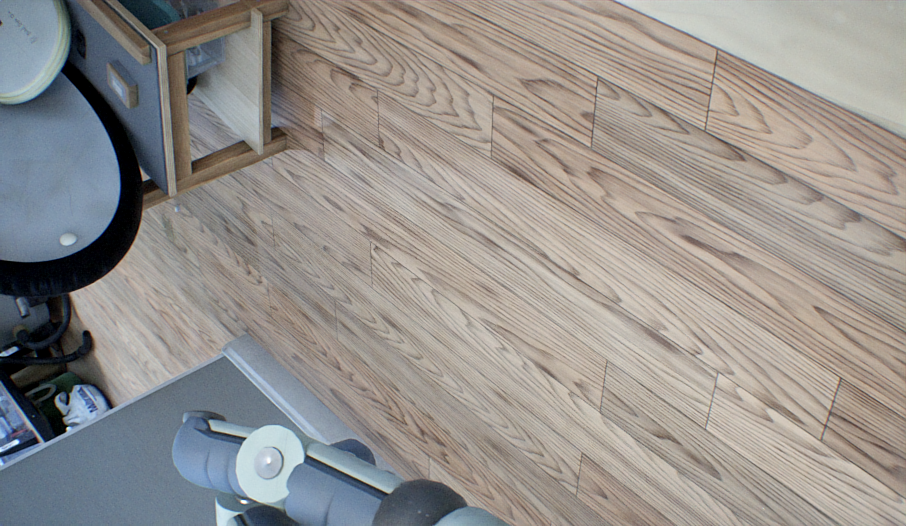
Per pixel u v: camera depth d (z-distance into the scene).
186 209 3.268
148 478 2.859
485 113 1.971
